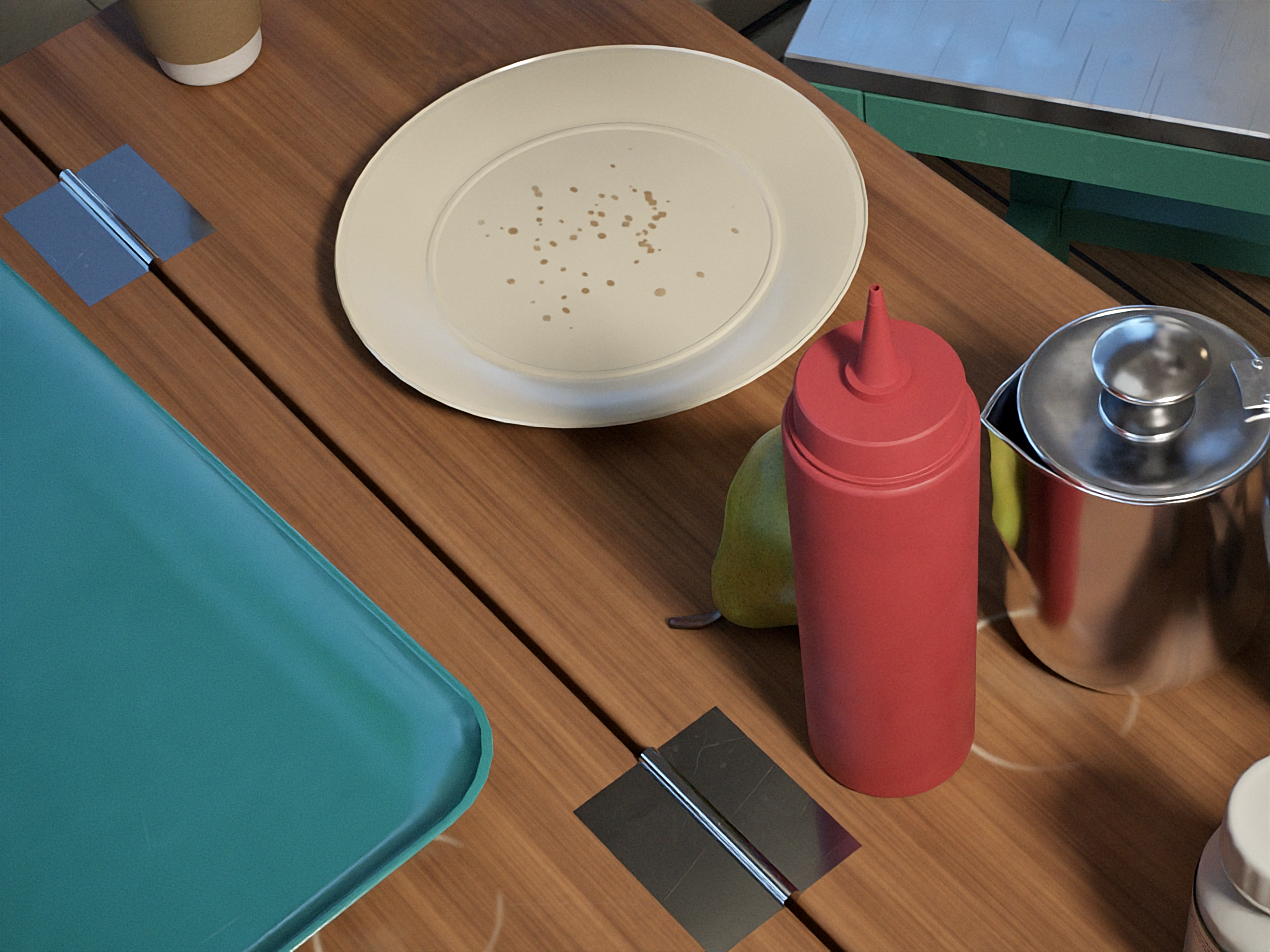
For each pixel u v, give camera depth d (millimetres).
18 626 827
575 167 936
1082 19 1125
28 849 769
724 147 933
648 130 944
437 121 947
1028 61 1111
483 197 931
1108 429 702
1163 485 684
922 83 1116
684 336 873
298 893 748
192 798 774
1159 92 1088
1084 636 735
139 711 799
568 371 868
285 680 800
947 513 642
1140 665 738
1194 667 742
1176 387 680
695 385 846
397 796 766
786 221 903
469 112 950
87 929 748
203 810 771
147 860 762
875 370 621
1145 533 694
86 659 815
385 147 938
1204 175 1097
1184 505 686
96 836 770
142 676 808
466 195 933
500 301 895
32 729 799
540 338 881
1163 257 1880
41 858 767
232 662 807
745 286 885
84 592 833
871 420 623
